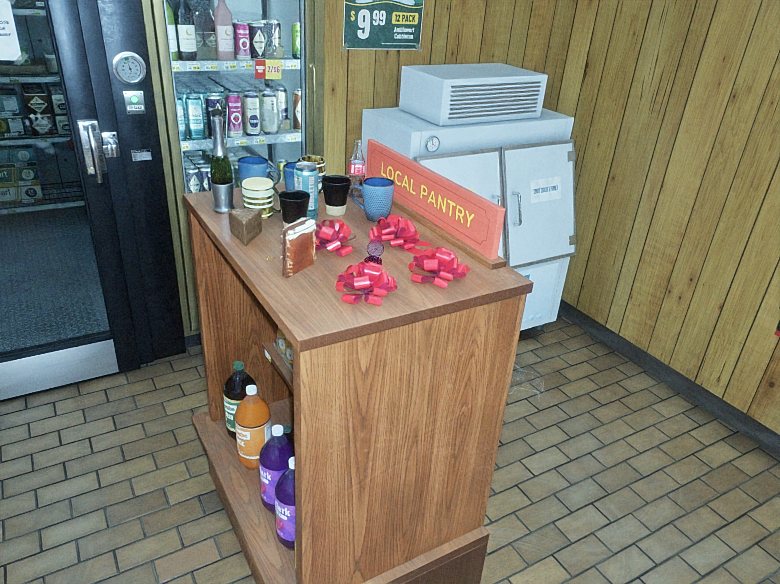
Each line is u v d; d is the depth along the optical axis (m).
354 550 1.597
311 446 1.336
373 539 1.618
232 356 2.136
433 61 3.091
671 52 2.740
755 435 2.753
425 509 1.679
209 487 2.335
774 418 2.667
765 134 2.468
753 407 2.738
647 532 2.277
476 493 1.775
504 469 2.509
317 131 2.928
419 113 2.853
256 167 1.767
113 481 2.336
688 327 2.934
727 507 2.412
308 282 1.390
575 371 3.152
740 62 2.498
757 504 2.437
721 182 2.658
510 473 2.492
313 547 1.505
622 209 3.126
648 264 3.057
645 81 2.876
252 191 1.648
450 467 1.651
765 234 2.543
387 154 1.850
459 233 1.608
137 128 2.510
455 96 2.700
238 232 1.550
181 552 2.083
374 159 1.926
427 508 1.682
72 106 2.304
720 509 2.400
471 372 1.513
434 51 3.069
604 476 2.512
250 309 2.087
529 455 2.590
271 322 2.155
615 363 3.240
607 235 3.241
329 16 2.727
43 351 2.660
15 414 2.631
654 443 2.708
